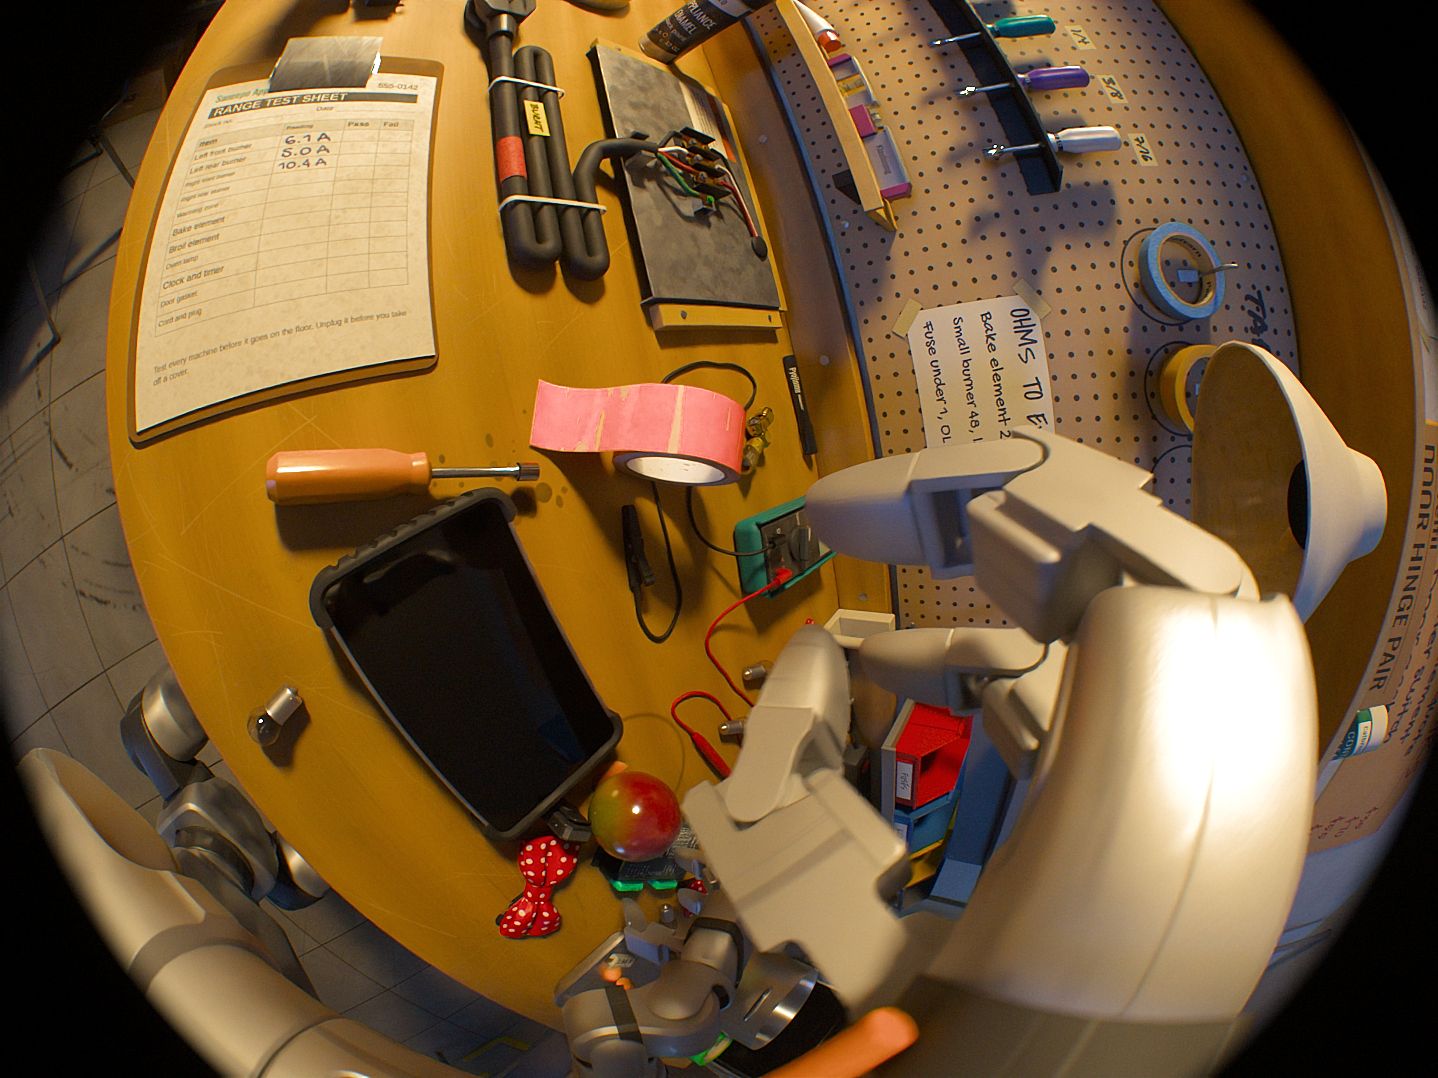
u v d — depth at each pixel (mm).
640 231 343
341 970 447
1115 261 285
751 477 504
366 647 180
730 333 476
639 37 331
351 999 404
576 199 290
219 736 113
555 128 259
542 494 307
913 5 241
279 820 130
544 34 235
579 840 260
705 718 443
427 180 203
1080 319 342
